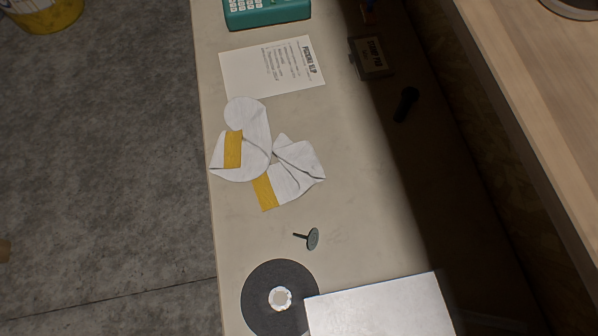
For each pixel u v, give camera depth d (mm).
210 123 723
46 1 1926
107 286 1487
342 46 800
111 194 1659
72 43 2053
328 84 757
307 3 794
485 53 259
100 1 2191
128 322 1428
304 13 812
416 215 634
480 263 597
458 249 608
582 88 244
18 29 2107
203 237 1565
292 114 727
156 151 1748
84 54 2016
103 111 1853
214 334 1403
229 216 640
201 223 1592
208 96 750
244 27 814
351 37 791
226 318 570
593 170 219
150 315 1437
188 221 1597
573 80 247
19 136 1800
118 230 1586
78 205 1639
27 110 1865
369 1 783
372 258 604
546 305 557
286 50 797
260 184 662
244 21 799
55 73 1964
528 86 246
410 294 456
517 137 240
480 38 264
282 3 790
